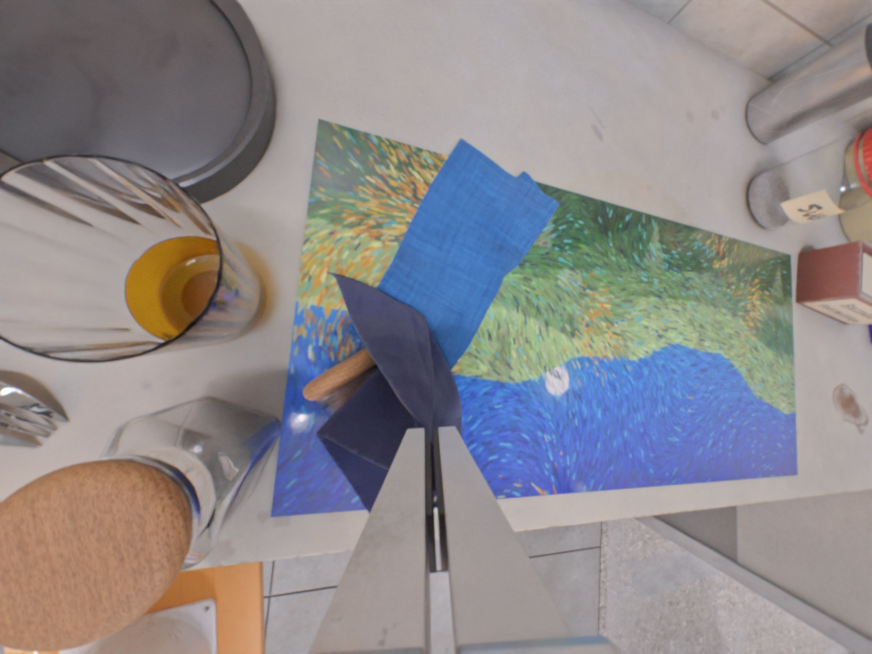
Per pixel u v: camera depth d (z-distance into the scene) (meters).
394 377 0.124
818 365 0.383
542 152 0.271
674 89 0.331
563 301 0.265
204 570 0.304
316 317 0.202
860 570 0.655
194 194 0.176
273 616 0.908
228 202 0.192
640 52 0.318
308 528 0.195
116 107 0.165
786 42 0.344
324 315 0.203
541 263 0.260
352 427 0.131
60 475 0.086
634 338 0.287
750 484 0.329
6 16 0.153
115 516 0.087
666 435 0.292
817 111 0.323
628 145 0.304
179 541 0.093
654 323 0.297
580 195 0.278
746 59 0.365
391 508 0.068
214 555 0.179
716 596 1.480
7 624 0.079
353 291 0.183
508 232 0.247
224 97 0.181
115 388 0.169
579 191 0.281
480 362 0.237
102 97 0.163
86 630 0.084
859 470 0.397
